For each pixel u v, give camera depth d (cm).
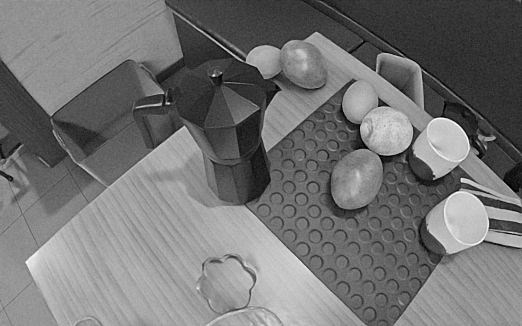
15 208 120.2
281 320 38.8
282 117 52.2
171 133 131.5
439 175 43.1
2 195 122.8
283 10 107.9
